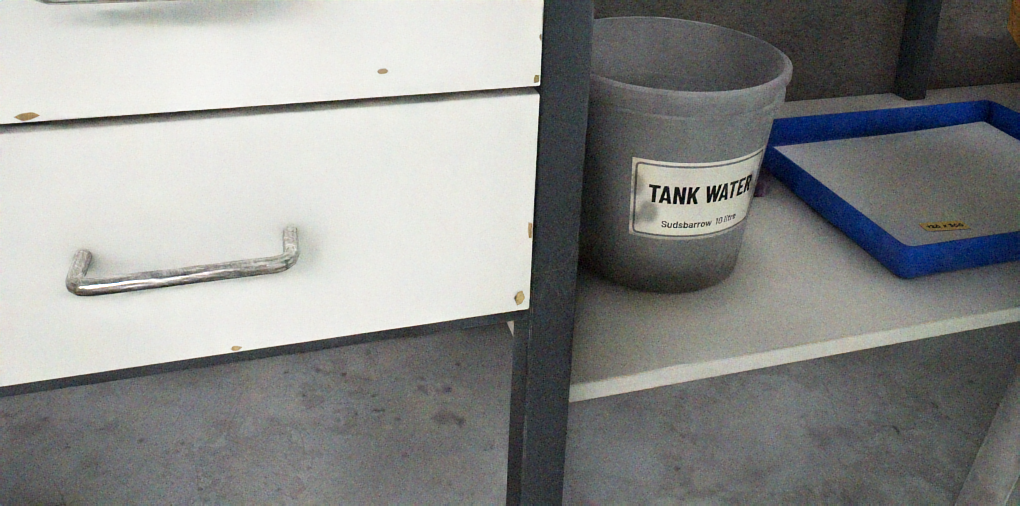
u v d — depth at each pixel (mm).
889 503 865
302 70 542
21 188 514
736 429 957
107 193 529
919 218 1051
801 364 1067
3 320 532
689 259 882
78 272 511
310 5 532
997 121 1354
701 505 855
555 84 607
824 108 1429
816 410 990
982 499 461
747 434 950
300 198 566
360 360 1046
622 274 902
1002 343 1121
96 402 963
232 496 846
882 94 1502
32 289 532
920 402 1009
